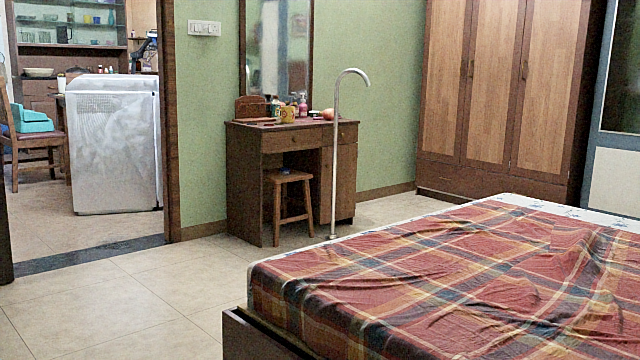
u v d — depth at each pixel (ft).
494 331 3.970
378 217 13.144
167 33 10.059
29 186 15.212
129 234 11.414
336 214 12.012
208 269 9.664
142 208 13.082
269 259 5.329
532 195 12.726
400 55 14.538
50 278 9.097
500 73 12.934
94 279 9.105
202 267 9.747
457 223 6.627
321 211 11.681
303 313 4.555
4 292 8.525
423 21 14.924
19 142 14.307
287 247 10.894
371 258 5.400
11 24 19.271
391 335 3.864
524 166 12.775
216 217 11.525
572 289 4.755
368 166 14.477
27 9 20.097
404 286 4.749
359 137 14.041
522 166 12.813
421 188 15.363
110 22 21.706
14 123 14.886
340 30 12.934
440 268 5.186
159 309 8.100
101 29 21.988
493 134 13.275
